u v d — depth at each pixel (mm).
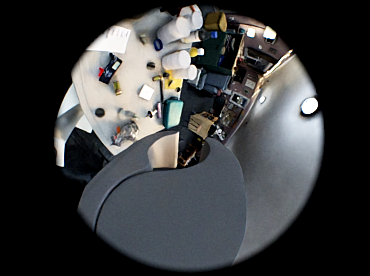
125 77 128
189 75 1100
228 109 3897
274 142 695
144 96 247
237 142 2909
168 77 282
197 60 849
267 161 710
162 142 56
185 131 2780
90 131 266
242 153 1892
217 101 3621
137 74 158
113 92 124
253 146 1438
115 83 104
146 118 347
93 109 81
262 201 351
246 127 2596
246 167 1276
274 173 443
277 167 437
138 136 358
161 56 165
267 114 1165
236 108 3523
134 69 133
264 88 1505
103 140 161
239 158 1909
